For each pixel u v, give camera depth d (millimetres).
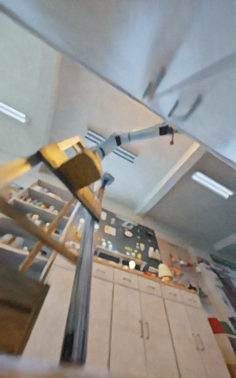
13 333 310
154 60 168
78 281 414
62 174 544
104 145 788
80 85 2082
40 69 1846
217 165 2660
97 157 655
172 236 3475
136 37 145
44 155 486
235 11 70
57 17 223
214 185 2898
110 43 197
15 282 351
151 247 2610
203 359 1192
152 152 2617
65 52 473
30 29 447
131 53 188
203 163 2661
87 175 571
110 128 2421
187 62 134
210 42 97
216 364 1212
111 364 906
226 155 561
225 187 2850
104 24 158
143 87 319
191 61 129
